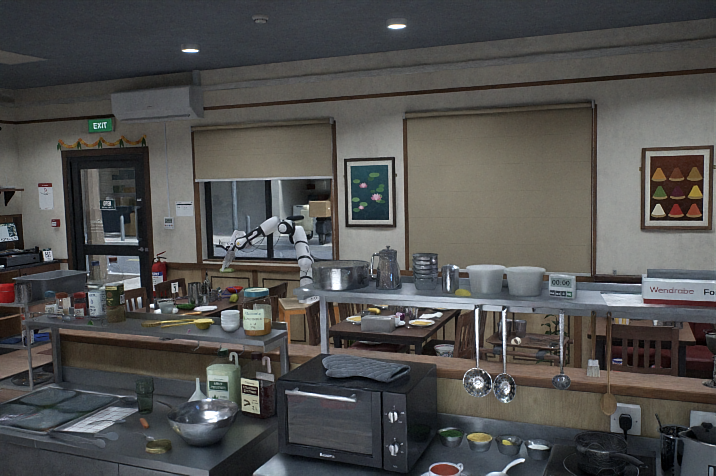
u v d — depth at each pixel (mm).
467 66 5490
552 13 4546
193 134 6631
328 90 6027
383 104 5835
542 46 5272
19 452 2346
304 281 5249
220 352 2492
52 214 7474
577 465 1837
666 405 1998
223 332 2454
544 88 5298
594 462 1767
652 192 5048
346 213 6042
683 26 4874
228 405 2319
